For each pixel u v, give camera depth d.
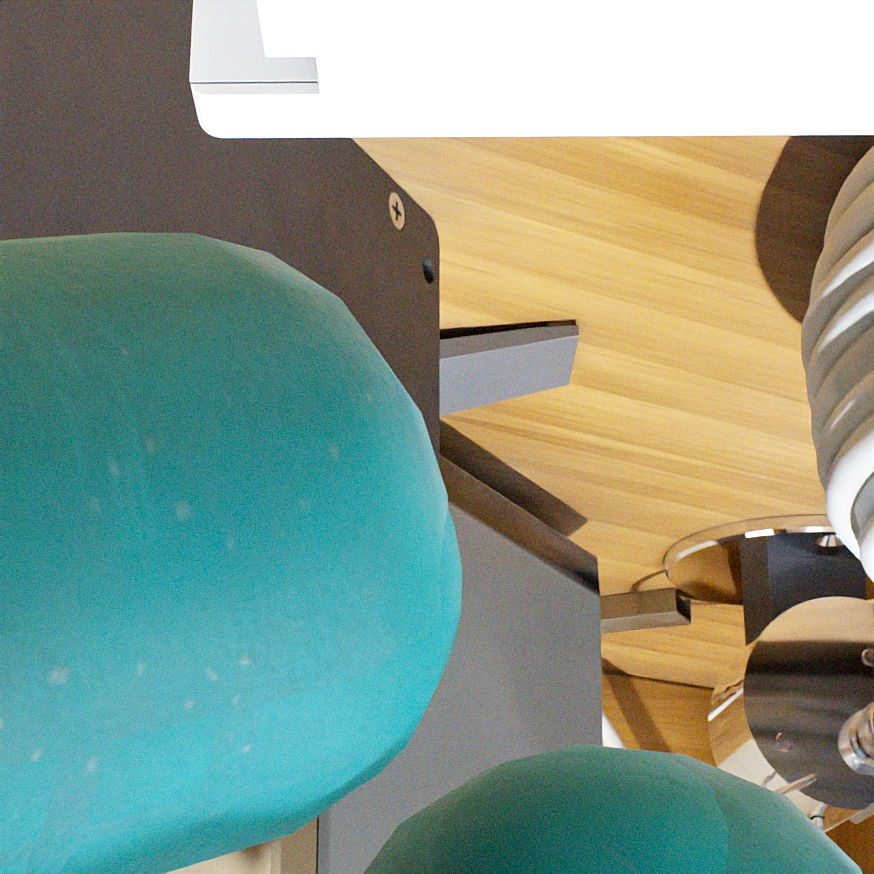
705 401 0.421
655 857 0.074
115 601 0.059
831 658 0.487
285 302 0.068
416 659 0.068
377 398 0.068
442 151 0.328
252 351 0.066
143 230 0.263
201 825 0.065
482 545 0.431
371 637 0.066
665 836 0.074
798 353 0.398
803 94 0.180
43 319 0.062
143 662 0.060
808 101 0.181
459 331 0.391
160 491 0.061
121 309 0.064
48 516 0.059
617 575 0.528
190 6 0.283
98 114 0.258
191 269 0.068
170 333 0.065
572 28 0.171
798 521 0.483
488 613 0.428
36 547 0.058
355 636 0.065
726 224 0.349
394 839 0.081
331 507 0.065
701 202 0.342
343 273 0.314
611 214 0.347
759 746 0.478
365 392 0.068
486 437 0.441
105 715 0.059
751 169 0.332
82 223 0.251
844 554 0.497
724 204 0.343
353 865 0.366
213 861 0.555
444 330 0.391
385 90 0.180
